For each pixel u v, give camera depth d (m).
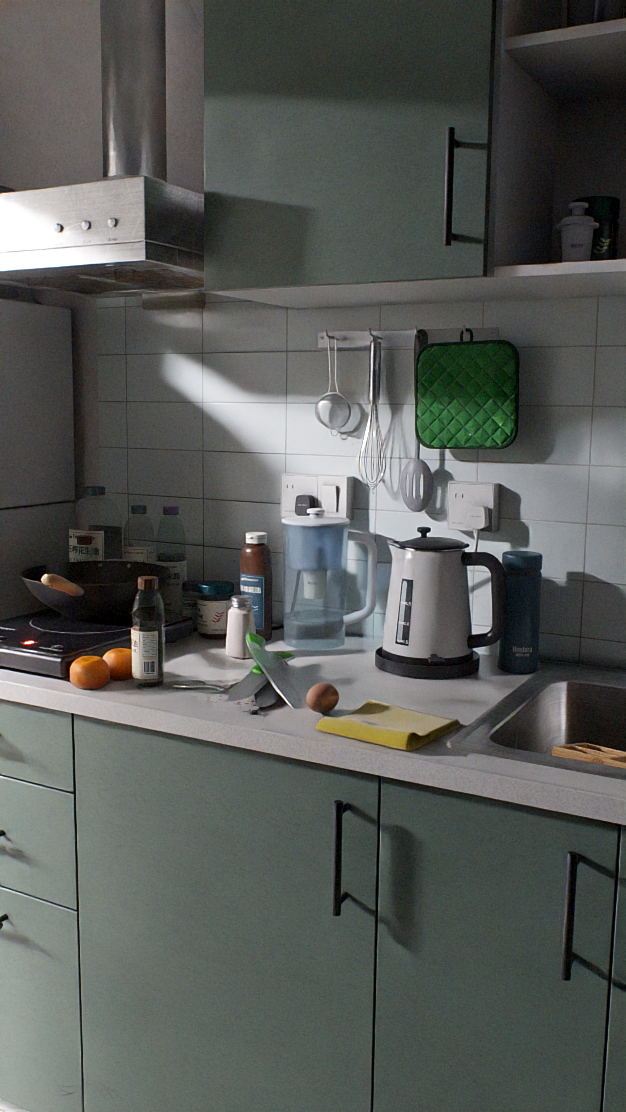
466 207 1.431
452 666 1.657
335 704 1.460
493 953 1.272
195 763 1.465
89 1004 1.634
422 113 1.445
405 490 1.836
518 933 1.252
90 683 1.560
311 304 1.848
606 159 1.624
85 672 1.555
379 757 1.297
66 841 1.612
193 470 2.106
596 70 1.480
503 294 1.648
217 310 2.028
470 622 1.705
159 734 1.490
